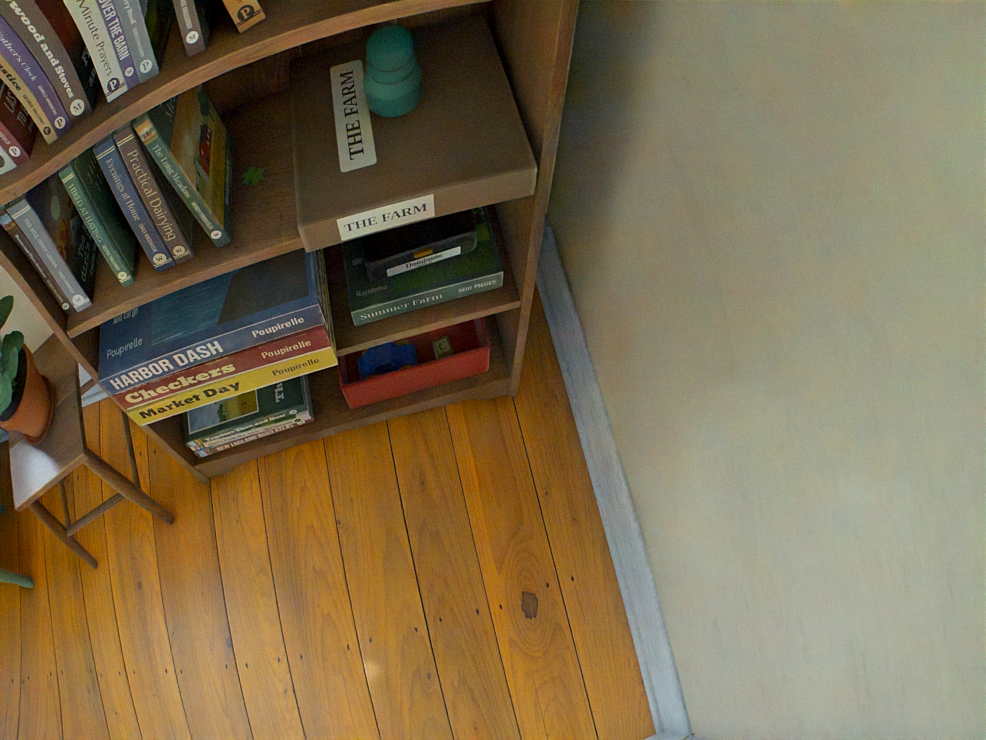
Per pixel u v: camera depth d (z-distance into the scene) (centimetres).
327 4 49.7
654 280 87.2
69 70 39.1
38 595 109.2
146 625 113.2
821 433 53.3
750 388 66.0
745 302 63.7
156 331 79.0
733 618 78.9
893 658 42.1
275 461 129.9
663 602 107.7
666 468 96.1
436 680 116.5
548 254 137.0
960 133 26.8
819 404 53.0
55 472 84.2
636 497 113.6
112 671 107.0
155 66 45.8
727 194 62.6
